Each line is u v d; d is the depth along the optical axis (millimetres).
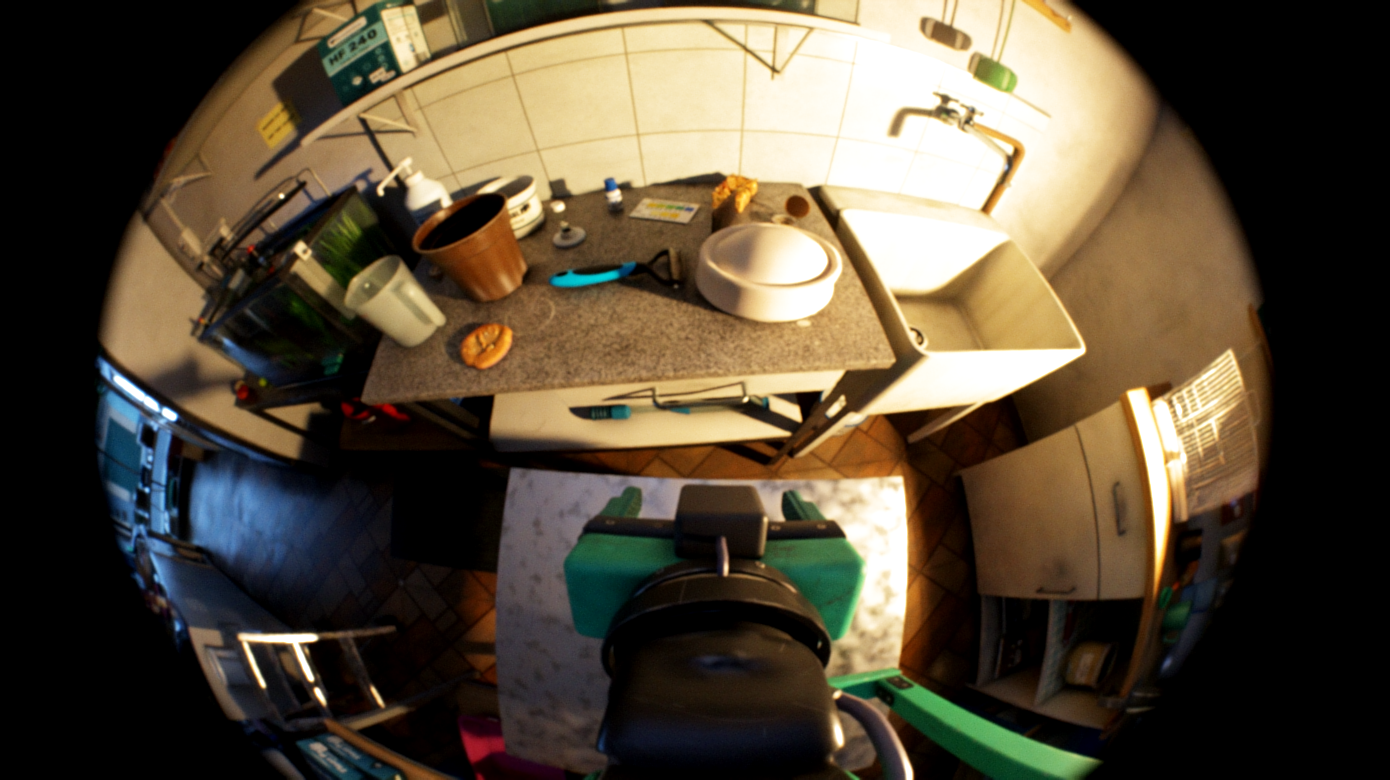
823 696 50
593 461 1283
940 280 814
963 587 969
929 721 156
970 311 846
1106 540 401
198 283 402
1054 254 771
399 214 616
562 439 887
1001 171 373
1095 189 434
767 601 80
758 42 347
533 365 477
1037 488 707
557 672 367
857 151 575
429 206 495
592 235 600
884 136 524
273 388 645
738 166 637
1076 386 859
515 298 538
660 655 66
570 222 625
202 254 311
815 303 465
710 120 525
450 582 1065
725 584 87
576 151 570
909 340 477
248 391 653
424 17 167
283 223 466
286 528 1100
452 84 346
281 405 665
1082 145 321
